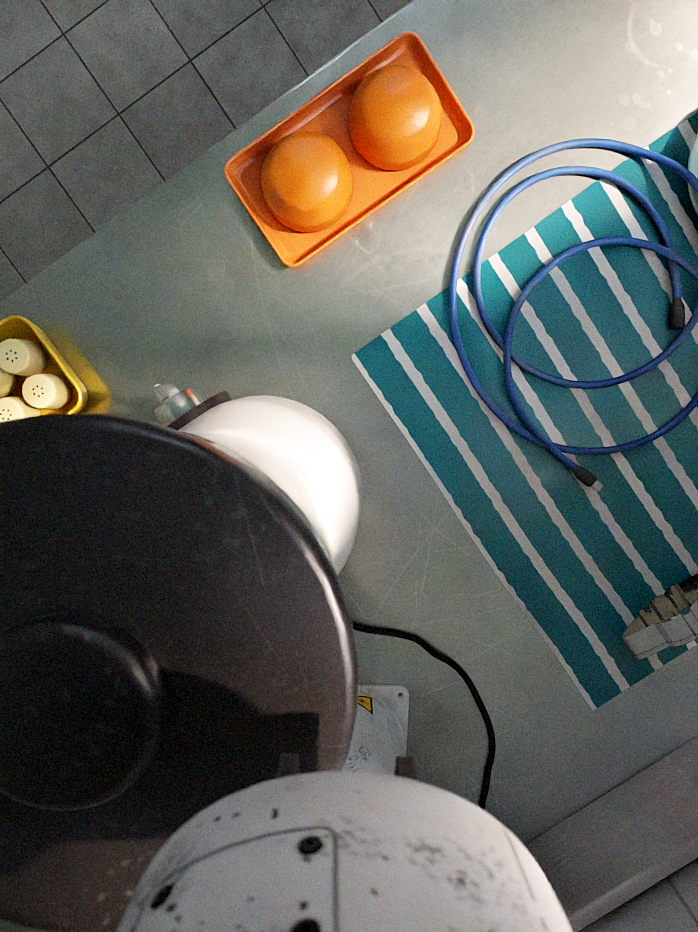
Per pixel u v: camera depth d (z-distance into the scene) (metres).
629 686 0.546
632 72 0.481
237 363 0.504
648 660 0.543
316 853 0.084
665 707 0.550
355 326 0.502
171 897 0.084
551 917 0.086
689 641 0.492
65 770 0.142
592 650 0.541
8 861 0.159
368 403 0.510
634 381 0.511
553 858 0.532
